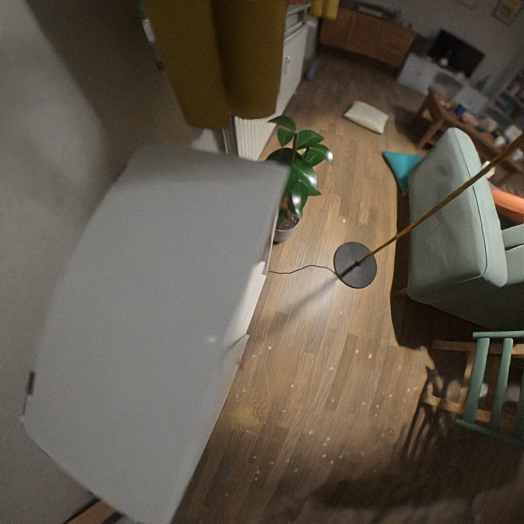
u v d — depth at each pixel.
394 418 0.757
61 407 0.165
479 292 0.471
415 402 0.774
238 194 0.254
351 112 1.337
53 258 0.271
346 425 0.764
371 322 0.919
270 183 0.259
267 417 0.791
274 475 0.689
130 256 0.229
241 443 0.748
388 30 1.246
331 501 0.618
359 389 0.819
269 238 0.521
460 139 0.572
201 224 0.241
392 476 0.640
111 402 0.174
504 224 0.620
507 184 1.312
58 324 0.200
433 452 0.658
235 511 0.610
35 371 0.189
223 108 0.287
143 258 0.228
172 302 0.212
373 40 1.443
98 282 0.219
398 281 0.982
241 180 0.261
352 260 0.990
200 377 0.188
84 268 0.224
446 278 0.568
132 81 0.279
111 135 0.304
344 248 1.020
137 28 0.208
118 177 0.280
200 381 0.187
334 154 1.258
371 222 1.091
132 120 0.334
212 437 0.756
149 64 0.288
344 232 1.070
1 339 0.177
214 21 0.179
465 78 1.380
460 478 0.551
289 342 0.900
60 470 0.268
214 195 0.254
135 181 0.266
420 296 0.722
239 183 0.260
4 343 0.183
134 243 0.234
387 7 1.115
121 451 0.155
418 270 0.751
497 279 0.386
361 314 0.933
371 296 0.960
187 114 0.314
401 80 1.783
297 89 1.557
